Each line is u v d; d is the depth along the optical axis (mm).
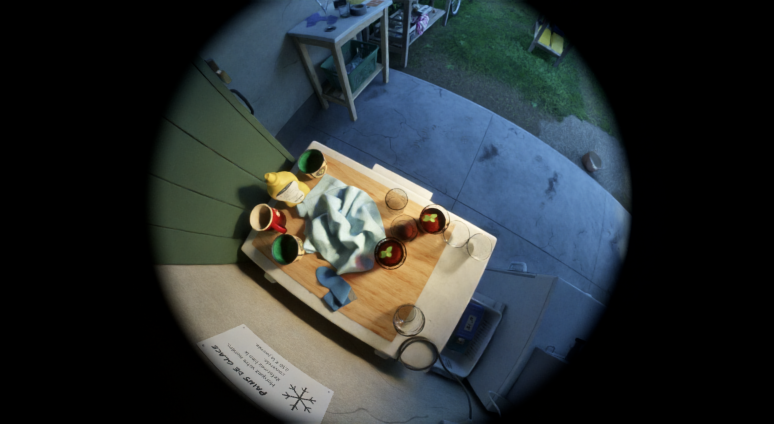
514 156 1584
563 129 1695
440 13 1951
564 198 1466
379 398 380
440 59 1963
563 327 472
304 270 553
